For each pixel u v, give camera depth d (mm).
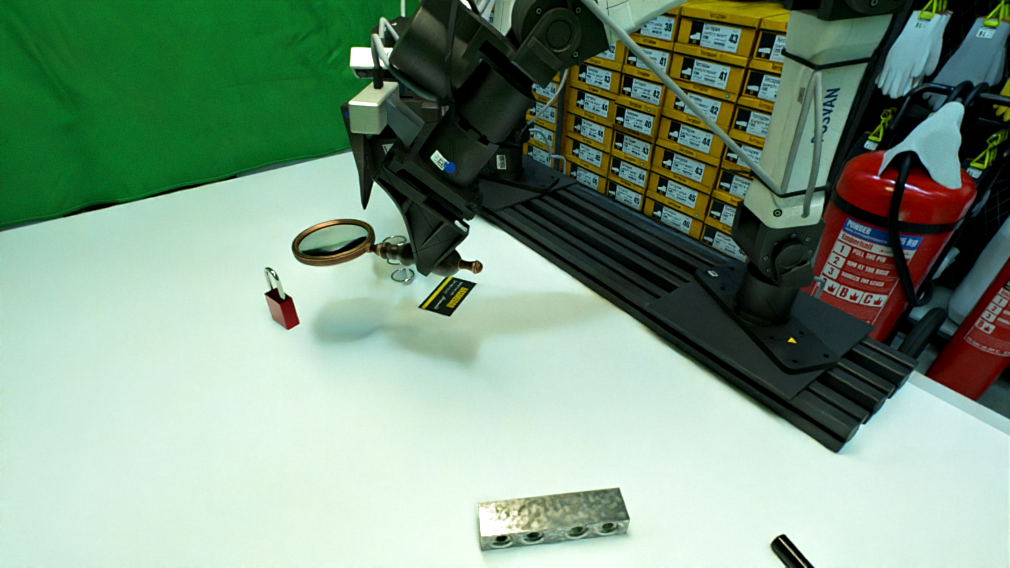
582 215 877
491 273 806
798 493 506
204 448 543
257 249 858
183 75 952
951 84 1527
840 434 530
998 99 1353
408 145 471
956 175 1259
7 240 874
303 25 1028
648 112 2154
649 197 2343
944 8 1557
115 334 686
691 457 538
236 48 990
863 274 1410
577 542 465
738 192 1995
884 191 1298
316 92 1104
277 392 606
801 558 440
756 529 477
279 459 533
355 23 1081
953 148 1264
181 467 525
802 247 543
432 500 497
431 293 762
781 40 1681
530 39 393
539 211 911
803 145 491
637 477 518
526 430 564
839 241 1427
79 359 648
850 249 1406
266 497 499
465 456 537
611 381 623
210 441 550
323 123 1145
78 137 909
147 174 995
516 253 854
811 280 572
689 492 506
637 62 2141
